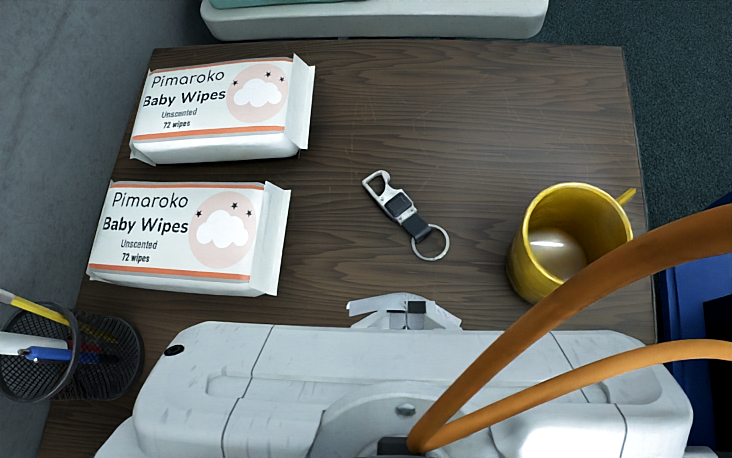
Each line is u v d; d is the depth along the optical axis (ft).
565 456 0.404
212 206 1.309
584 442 0.398
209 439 0.431
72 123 1.509
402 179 1.476
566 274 1.294
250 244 1.270
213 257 1.258
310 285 1.394
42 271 1.411
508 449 0.408
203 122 1.417
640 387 0.470
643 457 0.399
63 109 1.462
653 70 4.268
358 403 0.434
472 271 1.351
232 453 0.431
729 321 2.524
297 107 1.464
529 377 0.517
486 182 1.440
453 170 1.467
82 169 1.574
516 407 0.331
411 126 1.538
